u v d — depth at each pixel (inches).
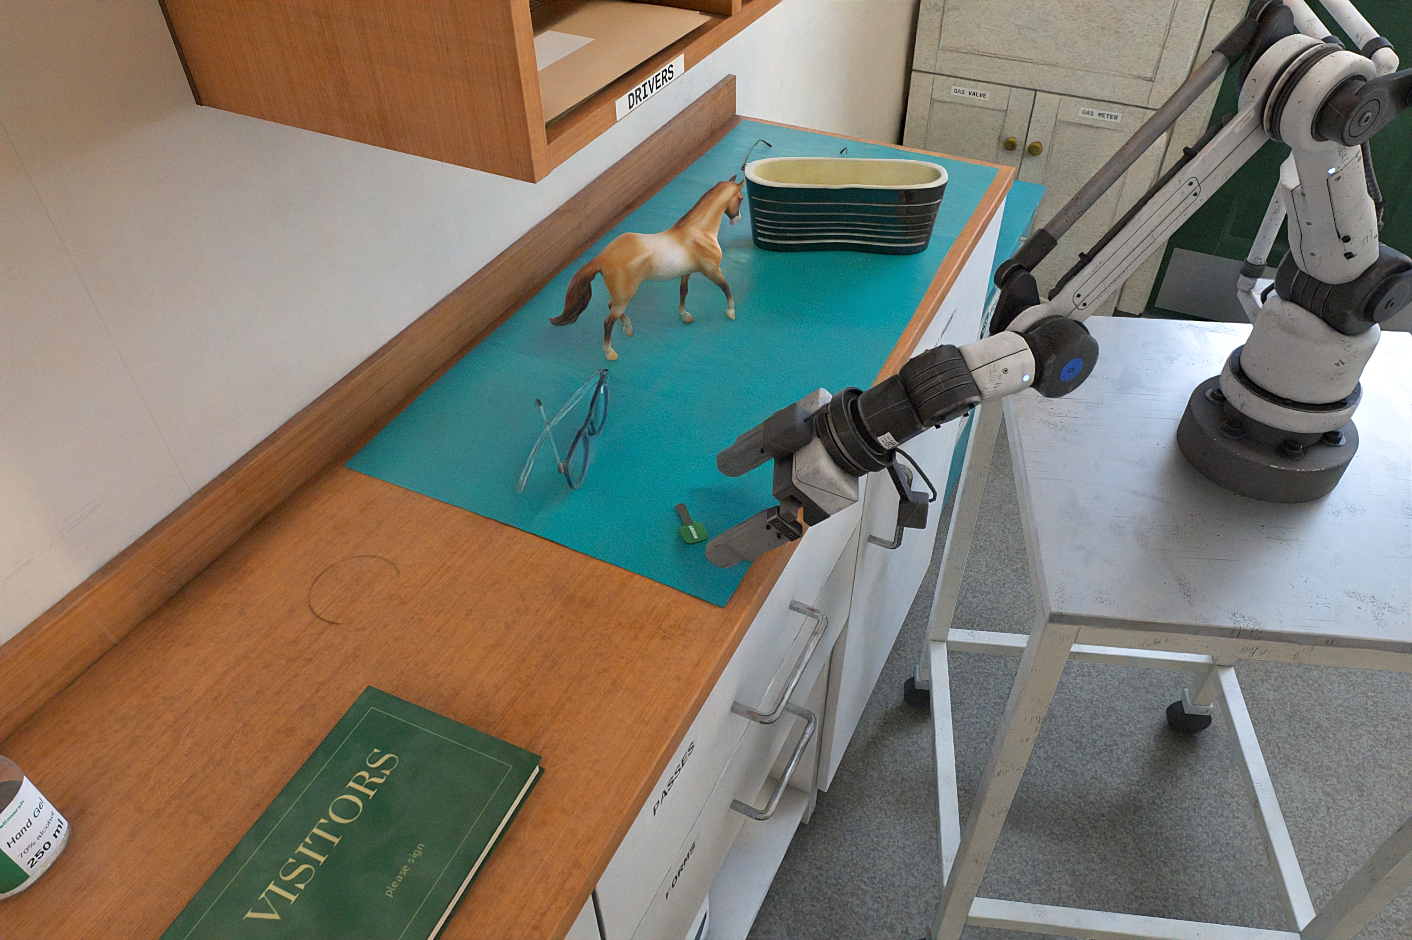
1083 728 68.35
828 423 29.51
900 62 89.97
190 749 27.92
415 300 39.46
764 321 43.30
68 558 28.99
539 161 24.11
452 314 40.86
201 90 27.84
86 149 25.88
